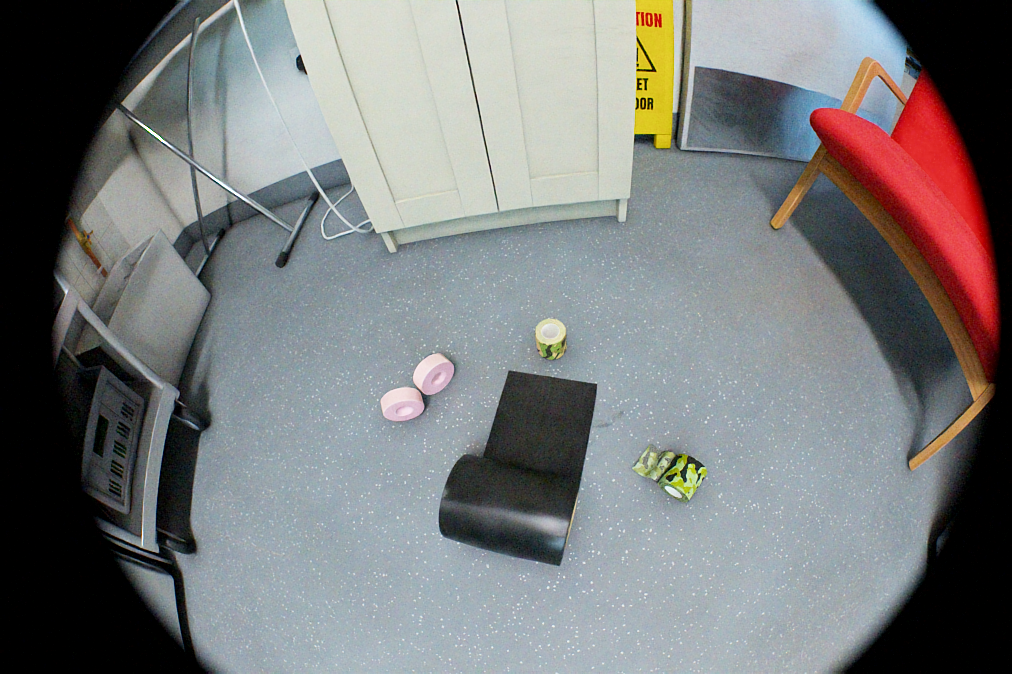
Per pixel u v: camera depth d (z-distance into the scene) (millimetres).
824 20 488
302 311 779
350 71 469
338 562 454
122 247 695
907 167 322
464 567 450
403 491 526
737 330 625
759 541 406
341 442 582
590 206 814
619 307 685
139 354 546
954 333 292
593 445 543
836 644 228
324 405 629
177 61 498
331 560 455
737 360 590
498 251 806
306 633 364
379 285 791
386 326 721
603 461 526
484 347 667
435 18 413
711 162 957
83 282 482
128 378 530
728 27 629
